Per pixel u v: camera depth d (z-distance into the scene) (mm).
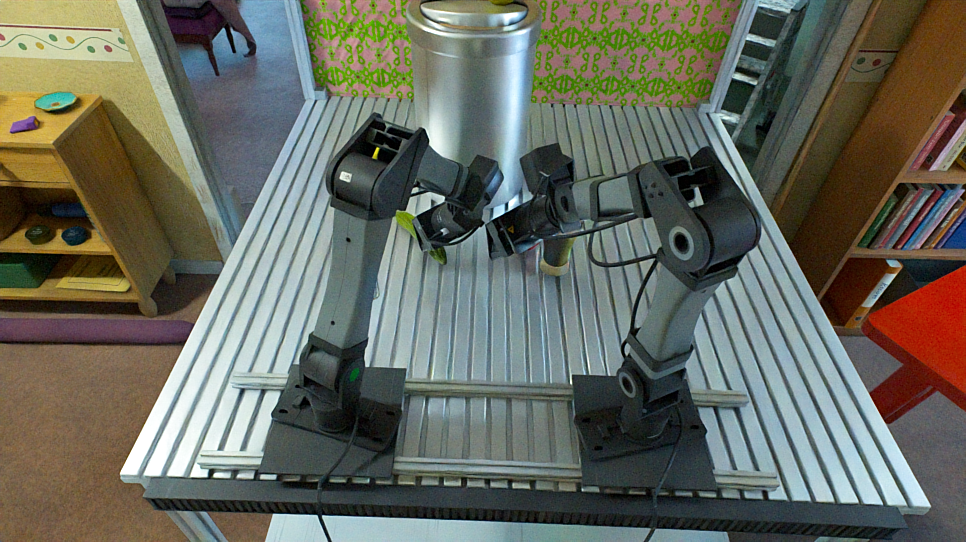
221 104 3388
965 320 1322
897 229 1865
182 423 894
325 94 1622
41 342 2122
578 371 979
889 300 2212
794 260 1190
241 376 936
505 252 980
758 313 1084
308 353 781
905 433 1930
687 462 836
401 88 1625
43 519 1672
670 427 865
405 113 1586
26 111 1731
